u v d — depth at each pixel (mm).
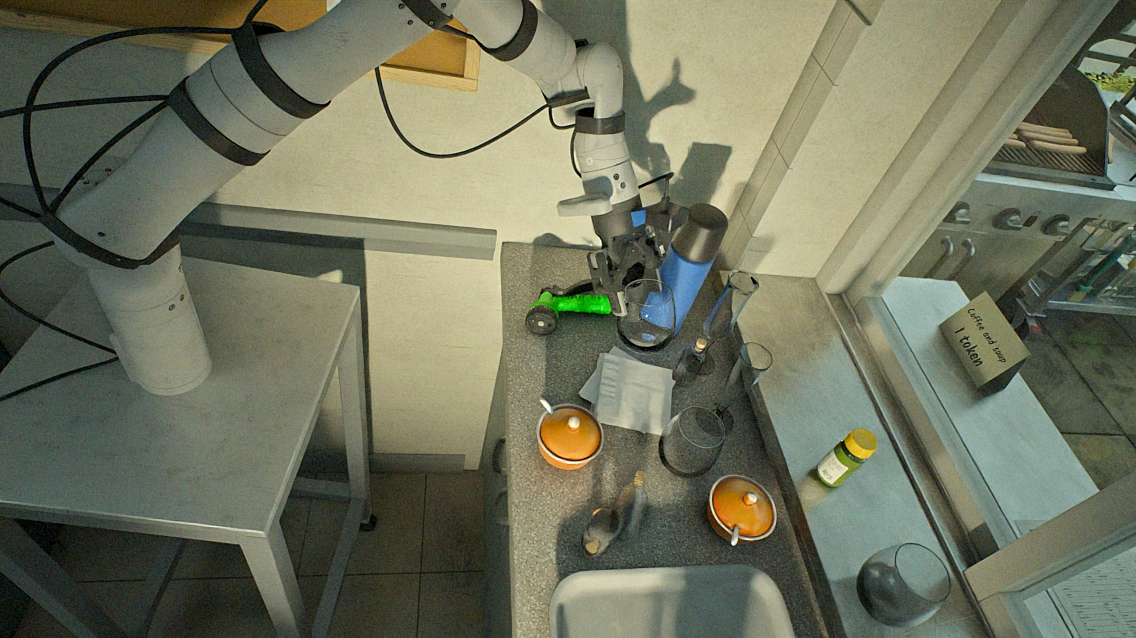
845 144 1036
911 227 1086
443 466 1845
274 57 572
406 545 1718
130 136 1002
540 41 715
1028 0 840
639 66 1004
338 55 578
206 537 803
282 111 606
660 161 1144
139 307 750
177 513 777
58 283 1208
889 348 1120
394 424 1682
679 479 971
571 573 841
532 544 855
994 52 892
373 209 1156
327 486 1567
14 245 1133
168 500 784
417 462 1816
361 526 1694
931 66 946
